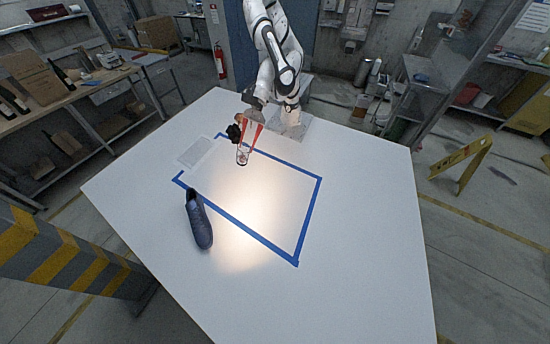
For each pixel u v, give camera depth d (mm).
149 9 5624
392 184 804
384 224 678
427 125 1514
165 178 859
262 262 601
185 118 1216
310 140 1025
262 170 878
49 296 1254
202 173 875
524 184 1837
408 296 524
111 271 967
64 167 1858
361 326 483
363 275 566
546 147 2249
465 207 1672
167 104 3179
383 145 985
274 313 509
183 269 590
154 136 1089
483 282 1252
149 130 2650
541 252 1363
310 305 519
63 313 1188
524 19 1986
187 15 4401
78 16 1957
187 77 4011
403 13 2630
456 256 1382
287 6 3432
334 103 3052
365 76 3281
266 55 4323
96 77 2024
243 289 550
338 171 863
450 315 1139
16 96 1474
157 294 1269
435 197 1757
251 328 488
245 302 528
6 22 1501
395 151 951
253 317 504
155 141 1056
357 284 550
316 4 3154
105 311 1201
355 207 731
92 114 2378
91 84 1841
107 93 1938
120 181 853
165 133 1107
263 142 1022
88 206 1778
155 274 581
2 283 1304
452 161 1699
